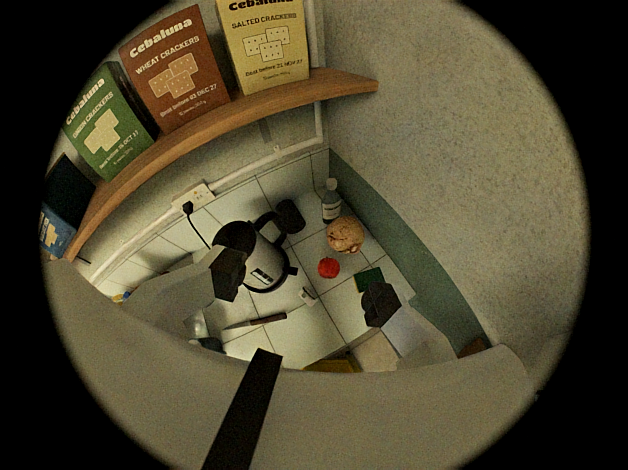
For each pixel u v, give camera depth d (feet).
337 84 0.623
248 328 1.472
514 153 0.341
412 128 0.757
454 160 0.635
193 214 1.495
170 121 0.539
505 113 0.291
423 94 0.570
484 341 0.774
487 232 0.616
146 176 0.491
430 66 0.436
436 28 0.261
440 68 0.406
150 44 0.193
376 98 0.838
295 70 0.646
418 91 0.582
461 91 0.402
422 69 0.479
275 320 1.461
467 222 0.719
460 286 0.924
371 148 1.170
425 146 0.750
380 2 0.303
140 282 1.667
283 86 0.667
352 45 0.670
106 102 0.240
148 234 1.332
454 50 0.289
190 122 0.593
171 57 0.311
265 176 1.644
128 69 0.211
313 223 1.985
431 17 0.226
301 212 2.075
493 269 0.634
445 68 0.387
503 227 0.517
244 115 0.557
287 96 0.578
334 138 1.559
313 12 0.534
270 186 1.790
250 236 1.130
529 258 0.406
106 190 0.467
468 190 0.637
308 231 1.939
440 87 0.473
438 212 0.892
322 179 2.138
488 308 0.714
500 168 0.432
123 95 0.292
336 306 1.528
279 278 1.605
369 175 1.383
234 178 1.501
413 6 0.227
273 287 1.597
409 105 0.681
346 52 0.747
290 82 0.697
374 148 1.140
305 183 2.041
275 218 1.340
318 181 2.132
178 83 0.428
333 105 1.253
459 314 1.003
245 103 0.587
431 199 0.900
